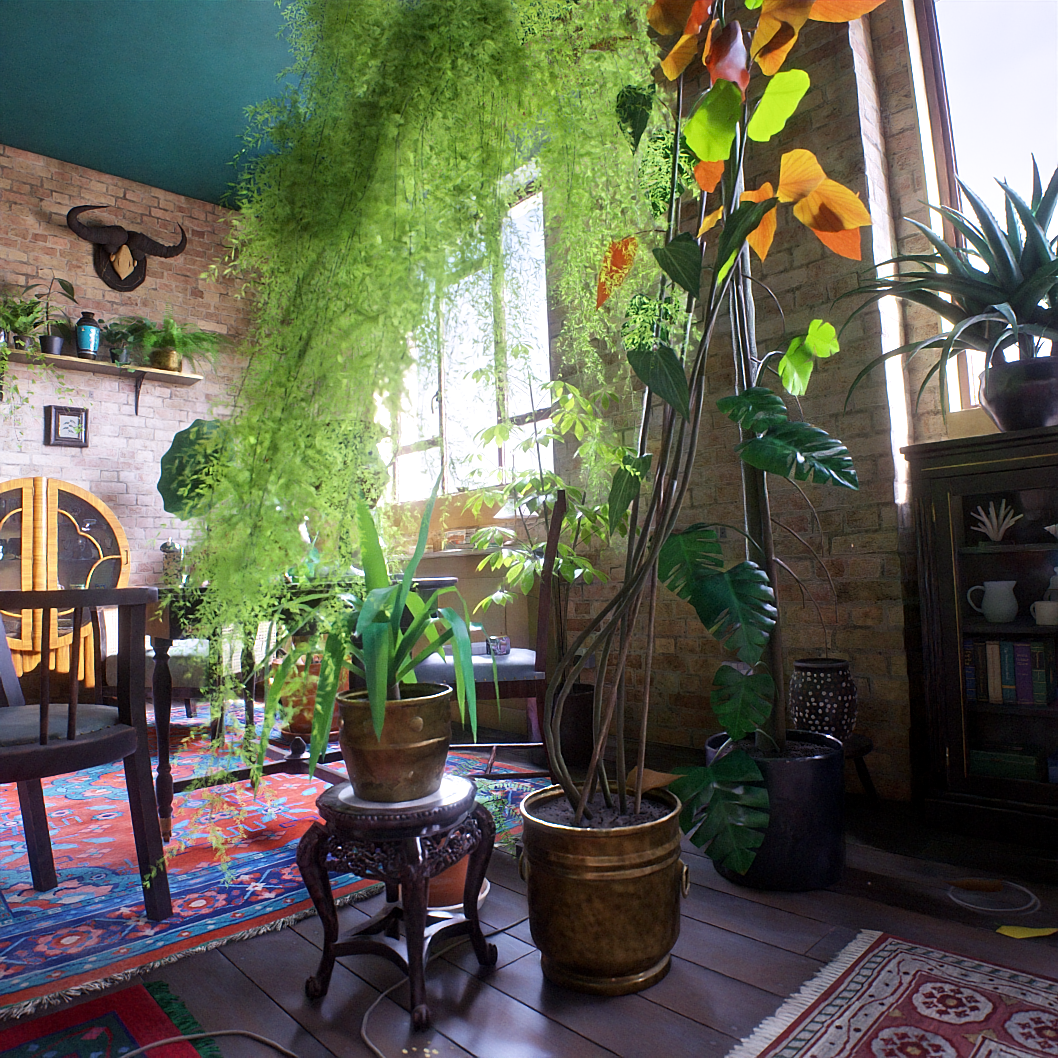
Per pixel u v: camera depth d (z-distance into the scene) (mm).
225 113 4235
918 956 1275
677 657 3025
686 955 1353
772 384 2501
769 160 2515
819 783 1611
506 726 3435
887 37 2428
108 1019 1163
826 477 1403
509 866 1825
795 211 1275
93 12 3357
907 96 2383
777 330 2489
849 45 2304
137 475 4799
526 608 3371
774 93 1274
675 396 1264
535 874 1290
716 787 1534
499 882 1729
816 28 2385
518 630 3406
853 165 2298
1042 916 1394
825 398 2365
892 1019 1096
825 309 2366
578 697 2787
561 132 1353
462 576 3710
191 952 1400
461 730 3496
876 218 2290
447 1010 1204
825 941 1372
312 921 1547
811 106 2403
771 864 1608
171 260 5045
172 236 5057
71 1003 1221
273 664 3324
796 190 1216
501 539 2824
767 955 1335
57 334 4511
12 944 1414
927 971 1223
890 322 2294
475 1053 1085
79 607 1354
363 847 1192
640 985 1238
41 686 1309
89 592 1347
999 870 1627
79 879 1758
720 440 2902
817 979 1233
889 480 2215
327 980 1244
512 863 1844
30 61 3647
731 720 1594
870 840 1871
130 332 4659
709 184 1306
